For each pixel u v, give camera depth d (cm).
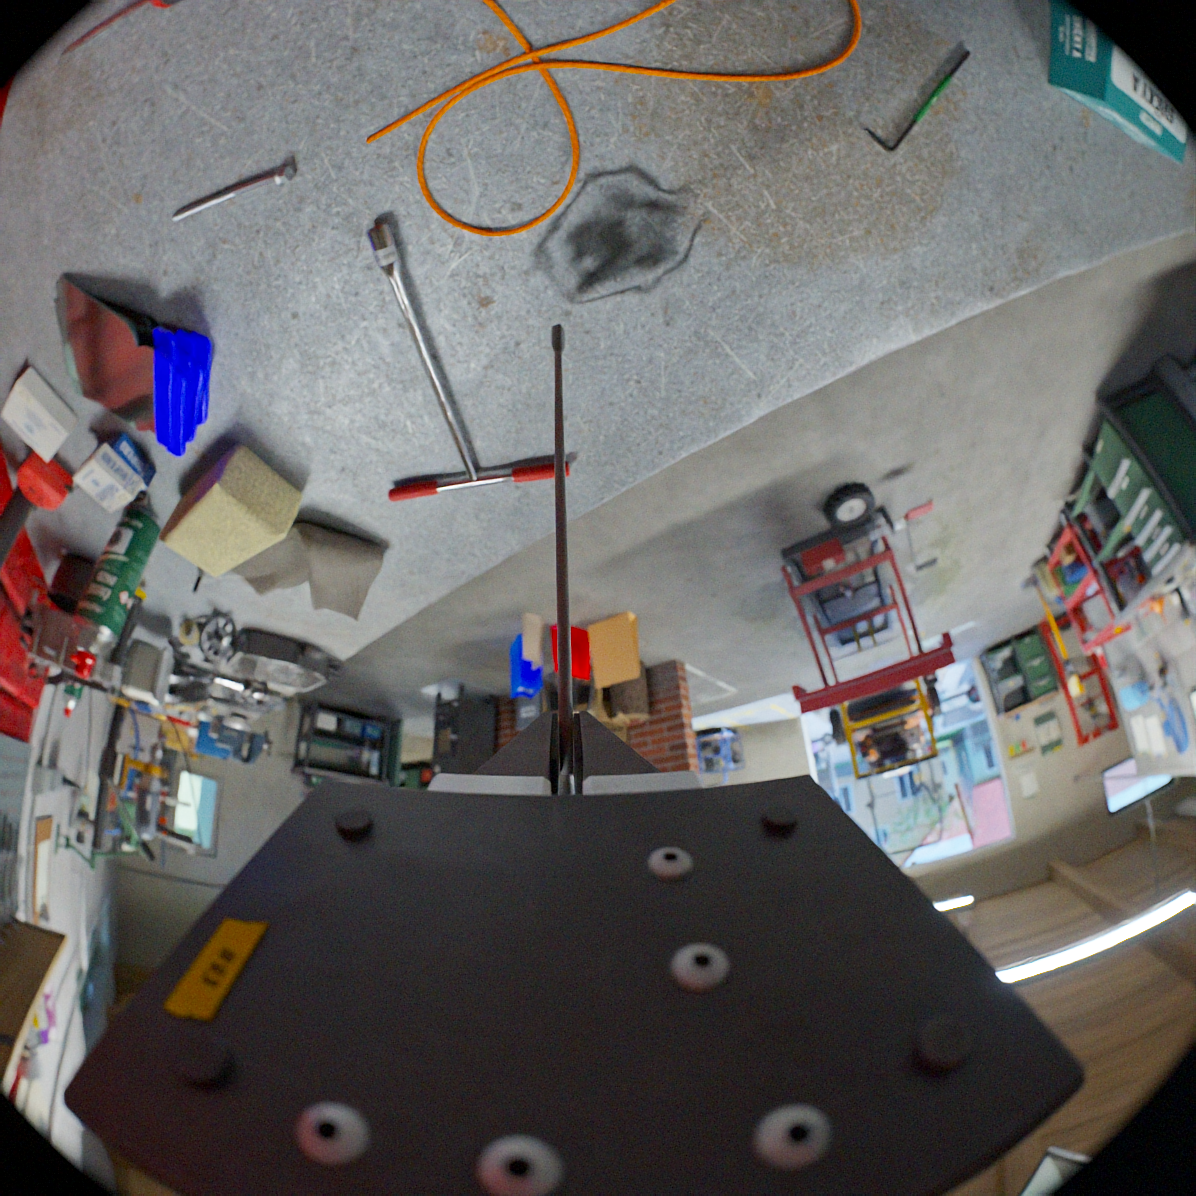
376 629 65.4
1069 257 14.1
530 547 200.3
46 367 17.4
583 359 29.2
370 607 59.2
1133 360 75.4
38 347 15.4
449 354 28.0
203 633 54.9
